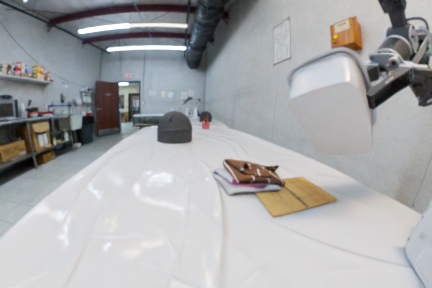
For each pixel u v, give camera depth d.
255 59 1.650
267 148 0.679
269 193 0.285
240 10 1.916
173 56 4.933
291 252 0.146
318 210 0.225
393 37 0.106
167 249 0.151
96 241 0.137
